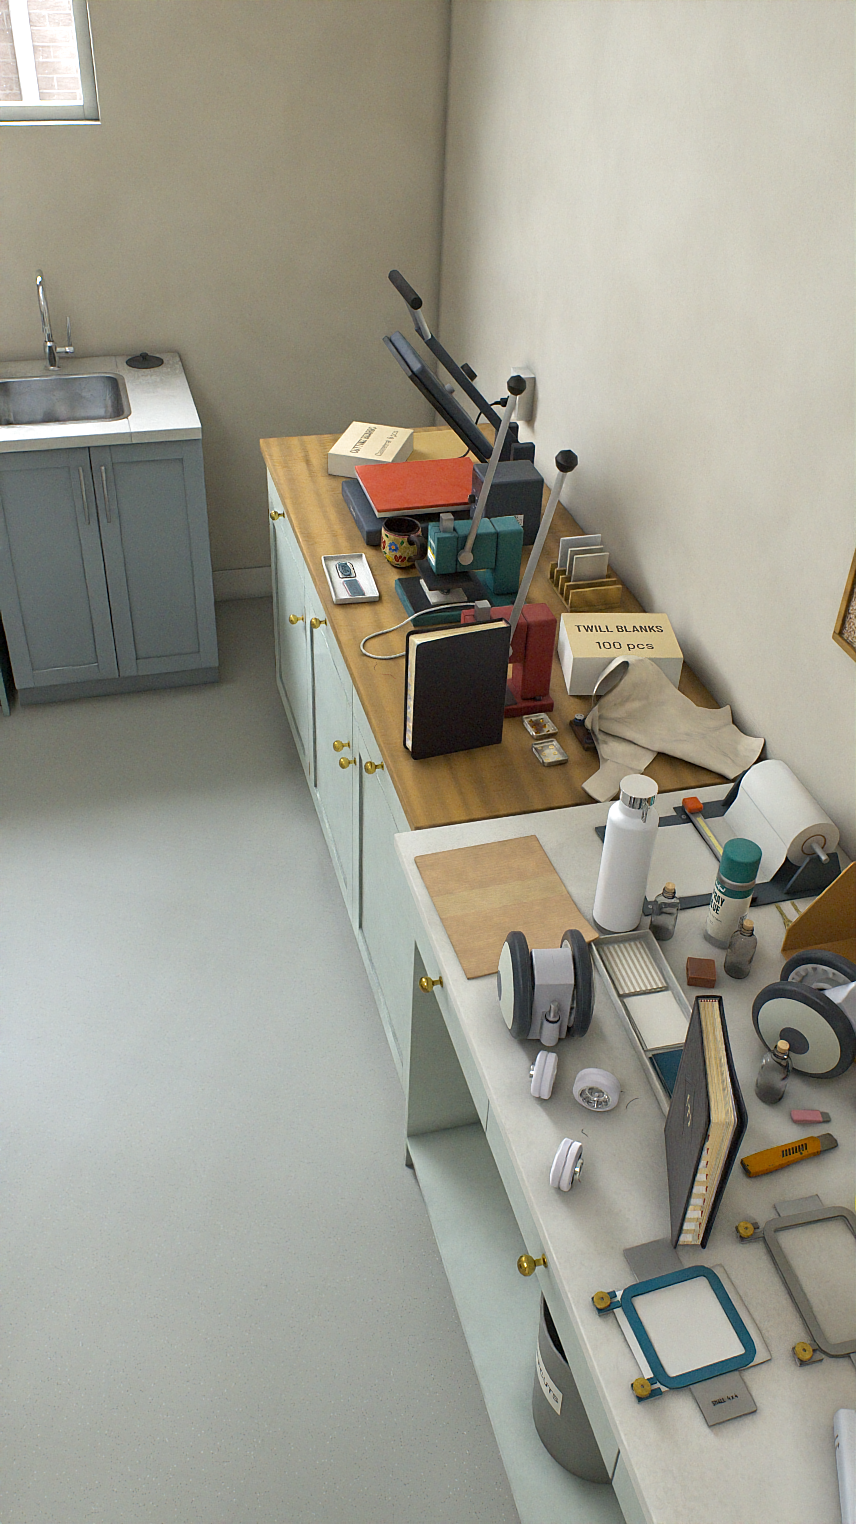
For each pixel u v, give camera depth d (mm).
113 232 3684
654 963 1904
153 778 3671
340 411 4196
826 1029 1673
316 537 3025
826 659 2127
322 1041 2918
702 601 2542
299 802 3609
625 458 2815
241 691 4045
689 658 2634
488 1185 2518
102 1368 2295
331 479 3287
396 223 3885
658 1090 1704
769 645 2305
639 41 2489
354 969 3101
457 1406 2264
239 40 3481
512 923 1970
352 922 3094
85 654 3831
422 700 2256
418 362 2797
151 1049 2880
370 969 2926
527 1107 1697
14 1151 2652
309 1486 2148
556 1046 1782
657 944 1920
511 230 3330
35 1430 2204
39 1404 2239
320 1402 2261
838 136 1905
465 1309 2308
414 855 2094
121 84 3468
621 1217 1569
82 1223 2525
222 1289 2425
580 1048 1781
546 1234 1547
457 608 2724
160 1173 2623
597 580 2806
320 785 3371
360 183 3787
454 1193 2500
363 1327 2375
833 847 2061
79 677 3864
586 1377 1509
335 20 3515
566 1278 1501
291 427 4183
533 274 3217
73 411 3794
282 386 4093
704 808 2217
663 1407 1384
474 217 3611
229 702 3993
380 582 2863
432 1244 2517
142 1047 2884
